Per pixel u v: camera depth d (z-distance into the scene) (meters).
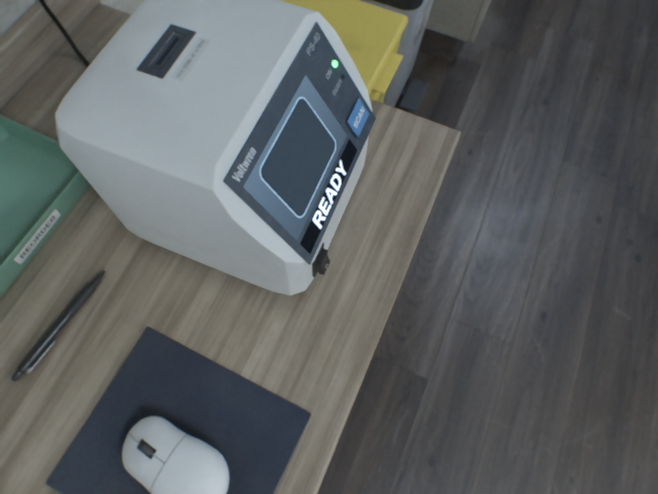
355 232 0.569
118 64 0.404
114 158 0.380
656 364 1.263
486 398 1.221
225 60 0.407
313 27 0.438
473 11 1.487
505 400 1.219
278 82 0.409
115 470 0.455
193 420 0.475
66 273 0.541
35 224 0.524
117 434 0.468
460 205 1.456
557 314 1.317
